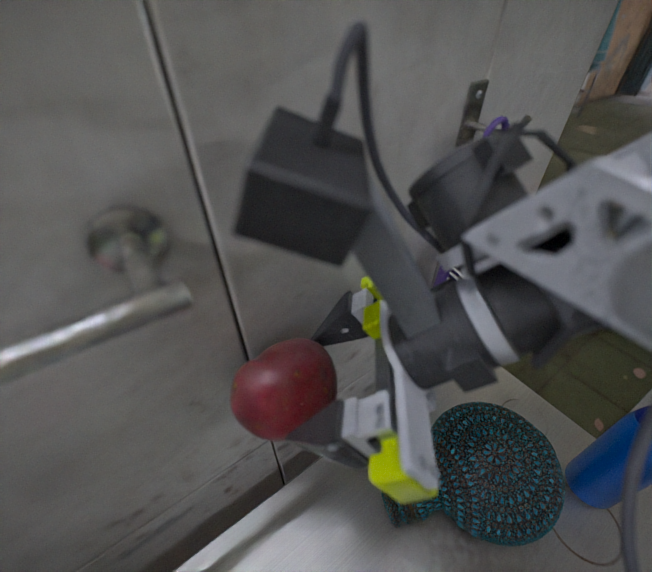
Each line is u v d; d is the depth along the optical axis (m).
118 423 0.235
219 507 0.399
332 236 0.124
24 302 0.160
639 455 0.148
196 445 0.305
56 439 0.211
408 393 0.190
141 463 0.272
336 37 0.182
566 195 0.119
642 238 0.106
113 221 0.159
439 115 0.266
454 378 0.184
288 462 0.453
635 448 0.149
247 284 0.238
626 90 5.020
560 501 0.329
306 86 0.187
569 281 0.130
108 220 0.157
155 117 0.152
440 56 0.234
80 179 0.147
